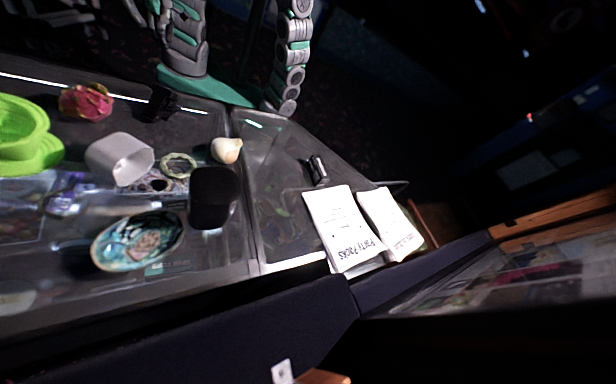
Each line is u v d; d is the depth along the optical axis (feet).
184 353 0.959
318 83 11.911
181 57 2.600
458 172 14.875
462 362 0.895
